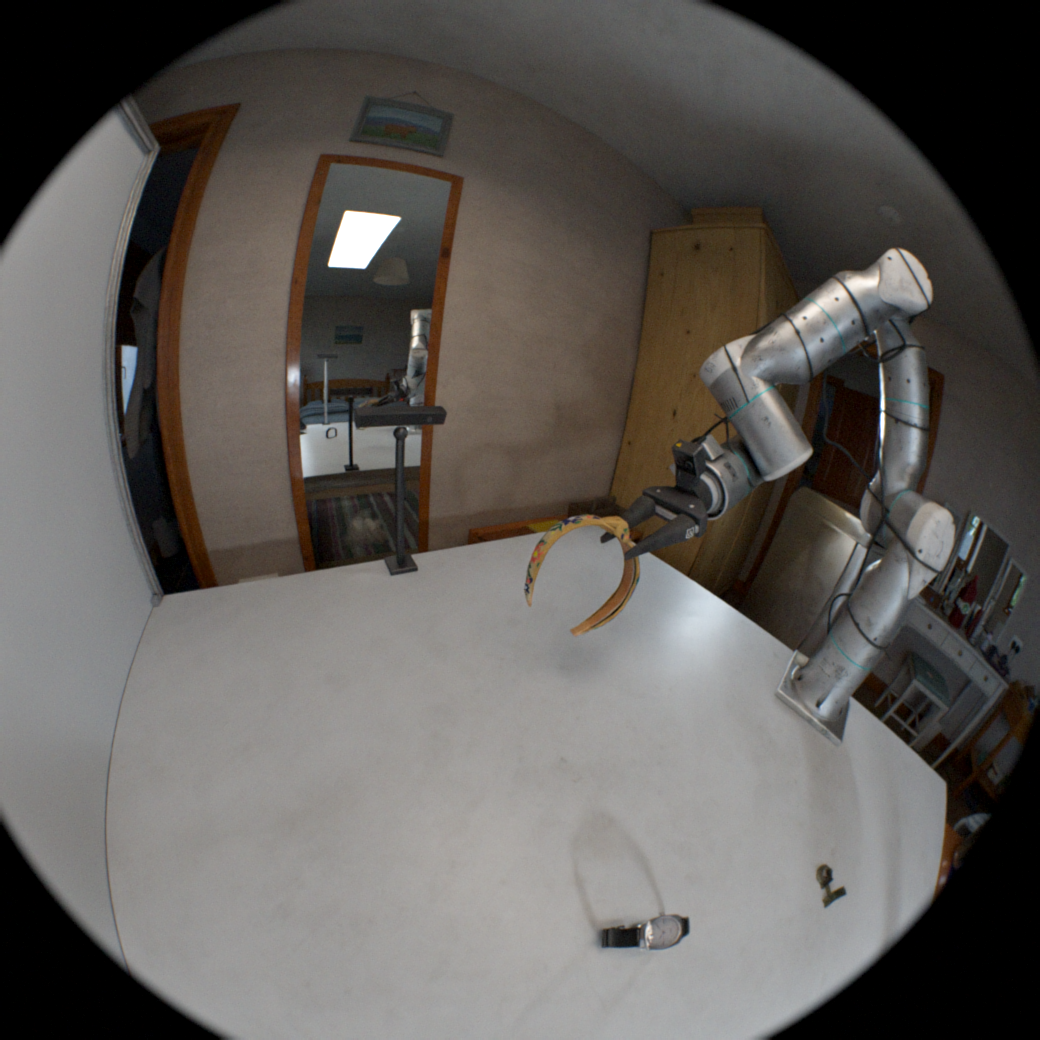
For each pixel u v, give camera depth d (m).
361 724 0.352
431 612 0.572
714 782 0.290
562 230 0.852
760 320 0.761
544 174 0.693
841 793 0.194
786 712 0.374
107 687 0.199
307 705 0.356
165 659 0.326
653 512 0.437
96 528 0.245
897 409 0.211
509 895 0.186
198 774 0.208
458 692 0.425
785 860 0.148
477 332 0.924
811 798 0.214
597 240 0.929
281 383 0.702
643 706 0.420
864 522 0.341
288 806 0.227
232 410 0.654
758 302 0.740
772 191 0.510
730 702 0.414
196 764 0.218
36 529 0.105
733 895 0.137
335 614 0.525
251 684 0.355
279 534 0.880
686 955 0.087
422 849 0.224
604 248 0.961
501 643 0.524
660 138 0.524
